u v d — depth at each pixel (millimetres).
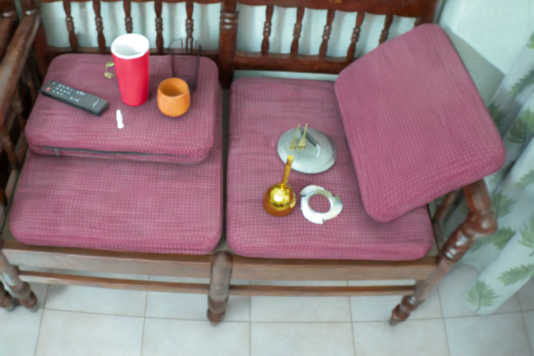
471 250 1402
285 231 1101
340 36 1407
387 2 1239
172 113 1189
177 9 1375
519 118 1137
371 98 1200
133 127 1197
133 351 1363
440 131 1015
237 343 1380
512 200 1202
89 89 1289
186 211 1132
